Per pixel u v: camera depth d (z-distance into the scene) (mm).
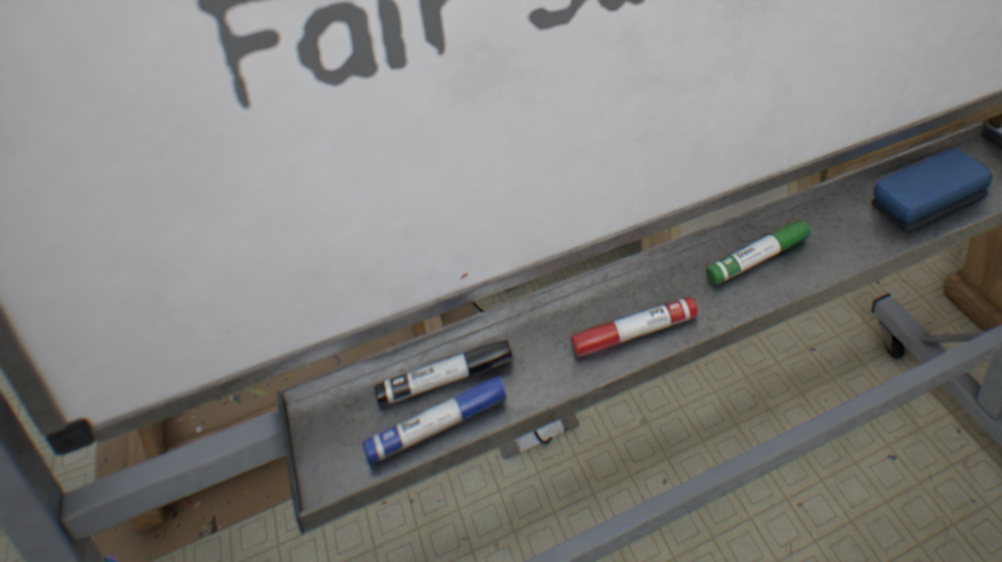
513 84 658
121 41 516
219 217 603
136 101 537
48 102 514
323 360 1659
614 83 702
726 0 711
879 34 816
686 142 772
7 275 555
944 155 925
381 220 666
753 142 812
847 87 833
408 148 644
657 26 692
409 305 721
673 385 1572
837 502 1370
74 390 619
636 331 768
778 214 908
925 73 876
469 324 786
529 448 1477
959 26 863
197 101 555
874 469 1414
